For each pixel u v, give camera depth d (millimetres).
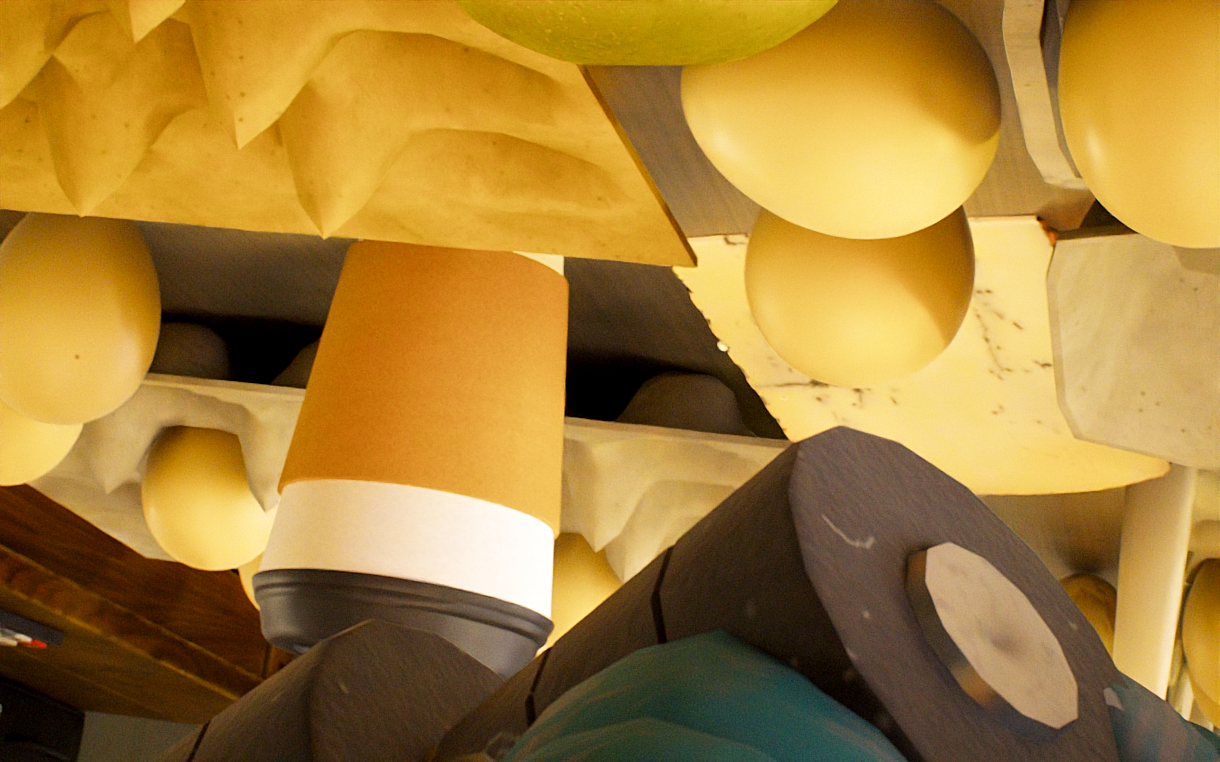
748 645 70
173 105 541
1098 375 555
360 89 521
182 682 2579
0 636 2325
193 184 590
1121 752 76
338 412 619
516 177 570
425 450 610
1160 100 384
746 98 480
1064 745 74
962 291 556
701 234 654
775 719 67
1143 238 486
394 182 569
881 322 547
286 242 714
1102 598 949
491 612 607
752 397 797
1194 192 387
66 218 679
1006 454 677
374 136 525
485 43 483
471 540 608
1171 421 564
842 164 473
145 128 541
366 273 630
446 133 564
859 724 68
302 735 78
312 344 797
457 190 570
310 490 617
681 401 766
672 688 67
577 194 566
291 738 78
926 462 79
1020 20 406
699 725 66
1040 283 621
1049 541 925
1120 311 554
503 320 624
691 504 844
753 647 70
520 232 599
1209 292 564
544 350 631
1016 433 669
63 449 749
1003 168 579
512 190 571
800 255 549
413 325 620
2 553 2144
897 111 470
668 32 370
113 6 440
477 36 480
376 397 615
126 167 541
